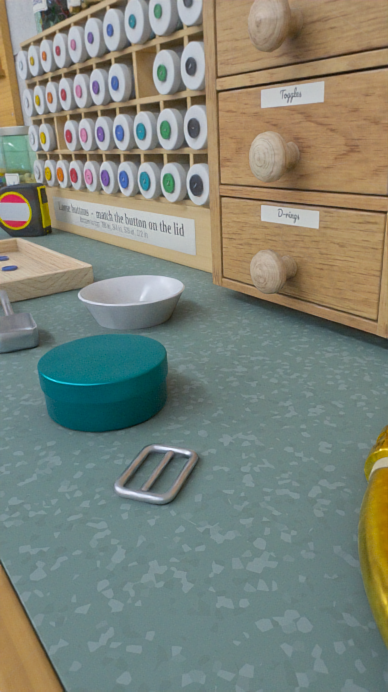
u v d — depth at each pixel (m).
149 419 0.292
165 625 0.169
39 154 0.919
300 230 0.390
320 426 0.276
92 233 0.812
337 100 0.336
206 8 0.410
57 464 0.256
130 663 0.157
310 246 0.386
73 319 0.460
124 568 0.192
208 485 0.235
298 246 0.396
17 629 0.170
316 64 0.341
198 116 0.514
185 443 0.267
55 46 0.728
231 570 0.189
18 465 0.257
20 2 1.099
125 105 0.640
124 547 0.202
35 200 0.843
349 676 0.150
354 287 0.363
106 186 0.705
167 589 0.182
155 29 0.534
